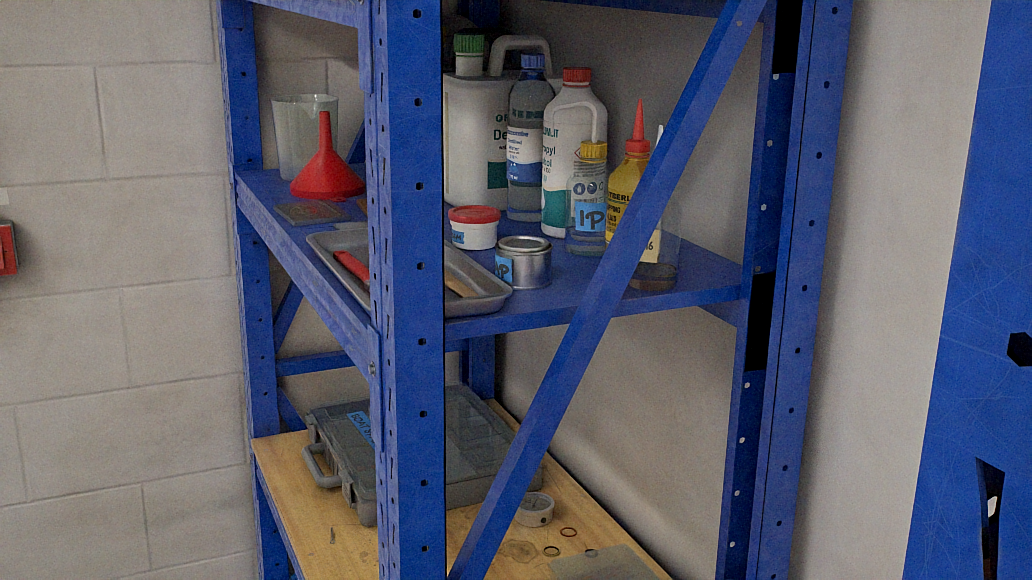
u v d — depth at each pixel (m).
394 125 0.878
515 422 2.012
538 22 1.794
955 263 0.207
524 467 1.074
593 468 1.792
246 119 1.831
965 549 0.213
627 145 1.197
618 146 1.580
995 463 0.203
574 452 1.858
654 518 1.608
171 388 1.929
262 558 2.017
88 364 1.853
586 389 1.782
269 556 2.018
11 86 1.671
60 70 1.694
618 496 1.714
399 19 0.853
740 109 1.282
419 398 0.966
